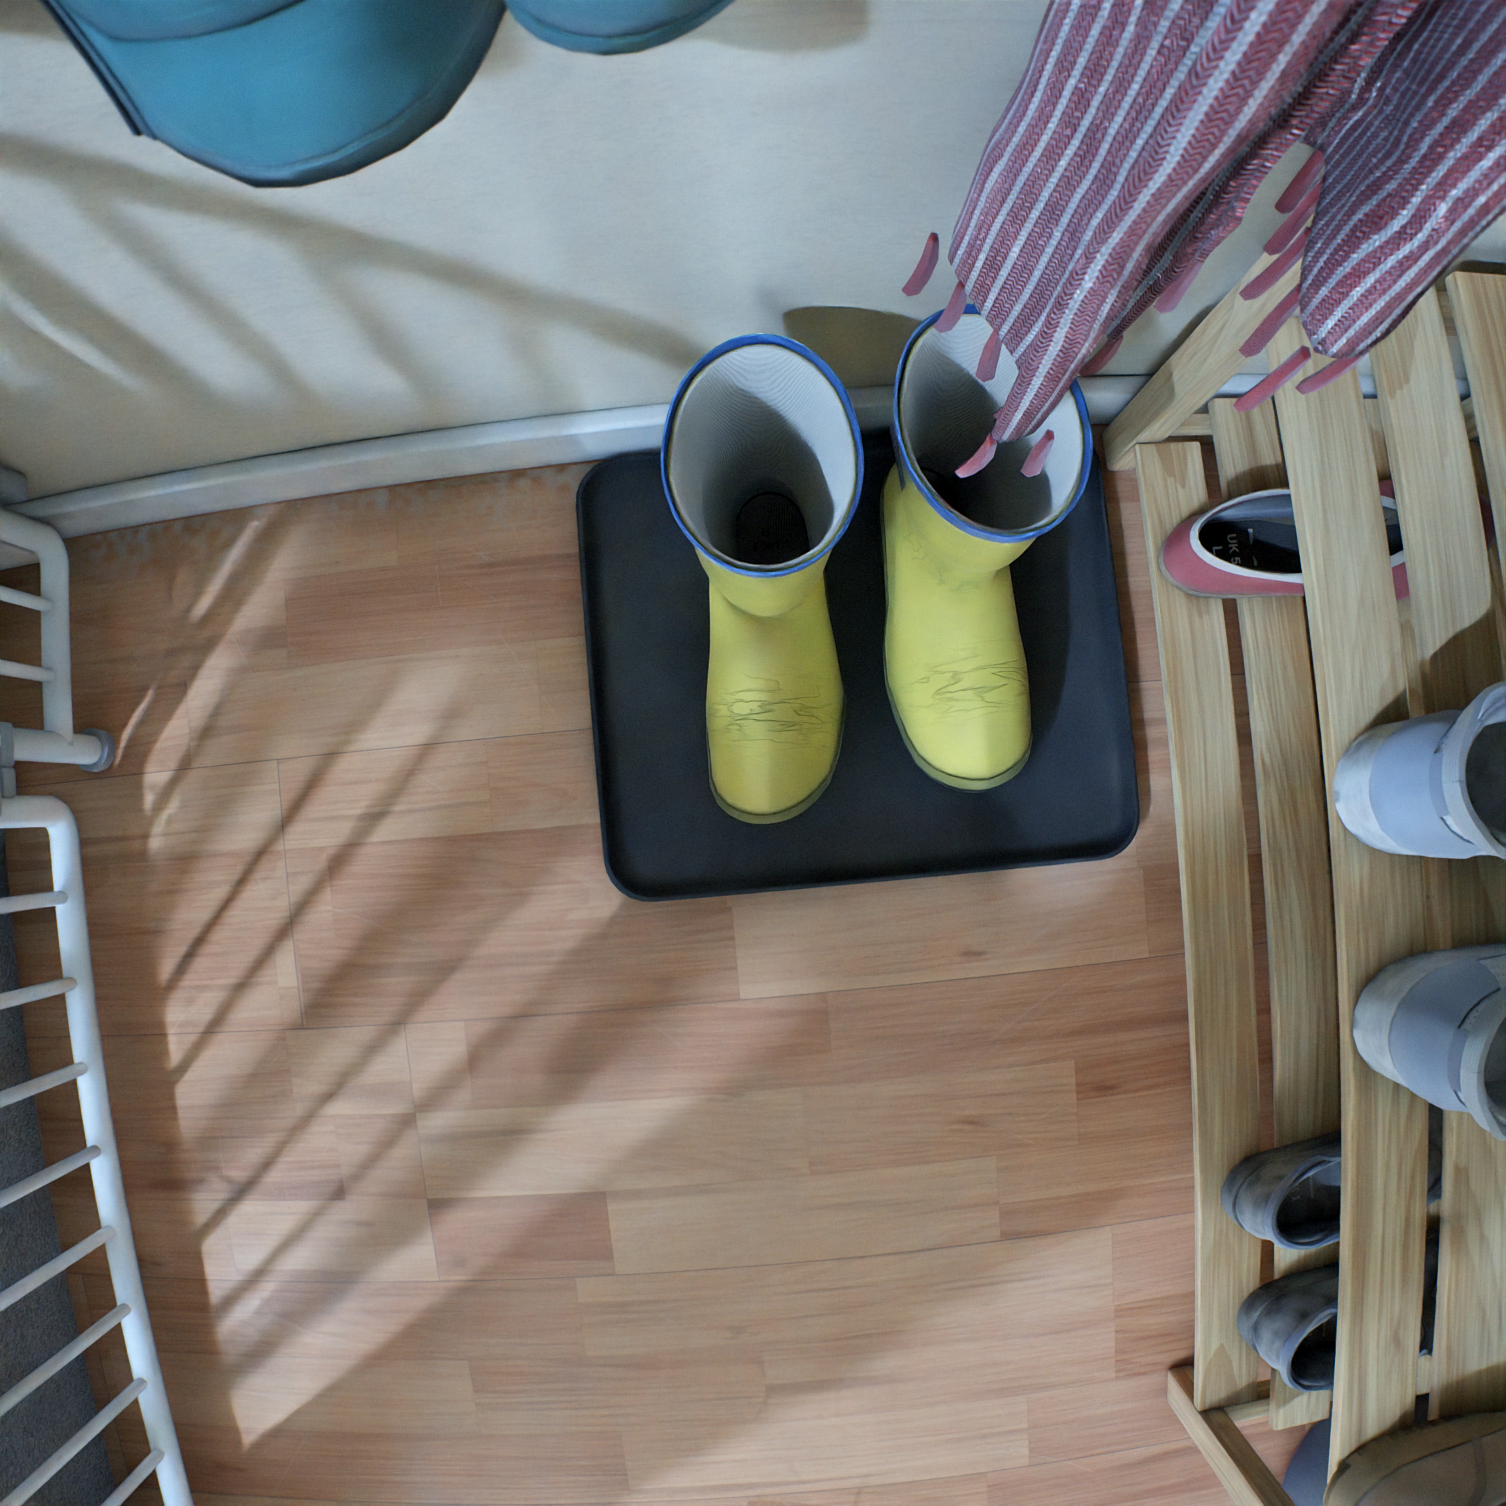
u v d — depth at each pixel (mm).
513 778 818
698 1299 811
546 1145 813
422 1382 810
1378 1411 512
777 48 374
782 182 476
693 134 430
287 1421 809
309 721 819
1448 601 520
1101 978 816
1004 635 732
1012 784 813
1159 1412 809
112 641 820
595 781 818
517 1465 809
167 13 173
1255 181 310
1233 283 601
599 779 796
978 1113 814
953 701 741
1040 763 813
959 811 813
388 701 819
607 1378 810
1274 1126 748
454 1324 811
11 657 820
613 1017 815
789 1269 812
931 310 633
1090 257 308
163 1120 814
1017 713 747
